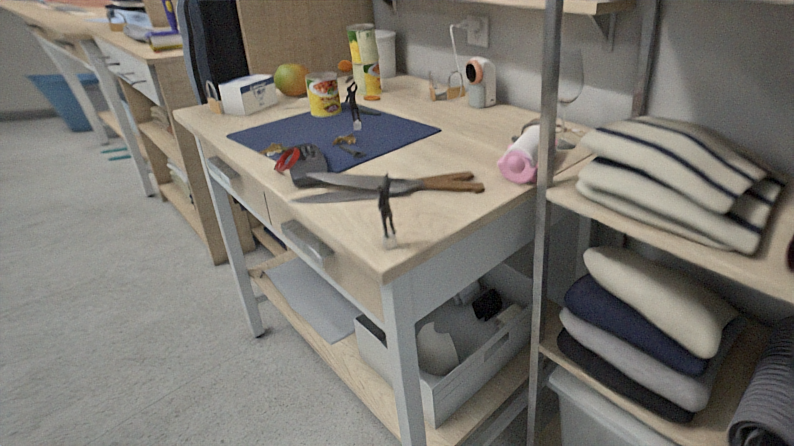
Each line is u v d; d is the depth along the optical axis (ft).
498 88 4.414
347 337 3.952
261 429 3.993
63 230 6.792
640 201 2.220
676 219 2.225
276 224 3.156
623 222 2.329
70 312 5.344
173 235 6.648
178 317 5.176
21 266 6.138
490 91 4.178
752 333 3.224
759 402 2.382
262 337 4.951
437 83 4.973
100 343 4.915
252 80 3.920
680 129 2.604
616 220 2.353
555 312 4.298
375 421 4.104
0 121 10.702
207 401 4.239
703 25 3.005
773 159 2.960
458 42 4.599
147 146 7.122
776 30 2.736
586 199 2.532
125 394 4.379
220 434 3.967
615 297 2.767
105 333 5.024
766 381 2.510
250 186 3.311
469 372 3.340
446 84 4.919
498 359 3.623
